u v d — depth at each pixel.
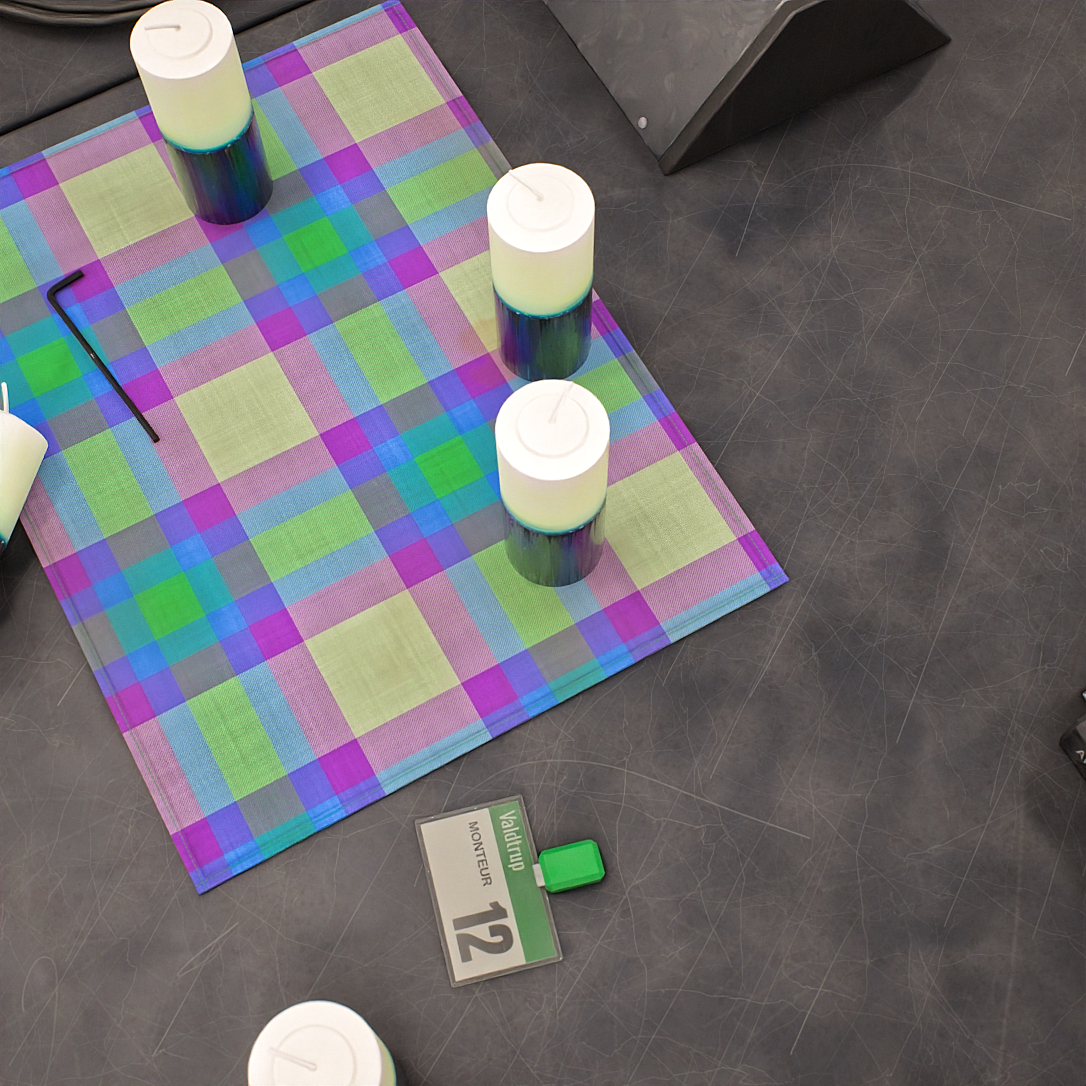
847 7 1.008
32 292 1.036
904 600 0.949
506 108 1.091
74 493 0.980
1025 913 0.877
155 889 0.889
